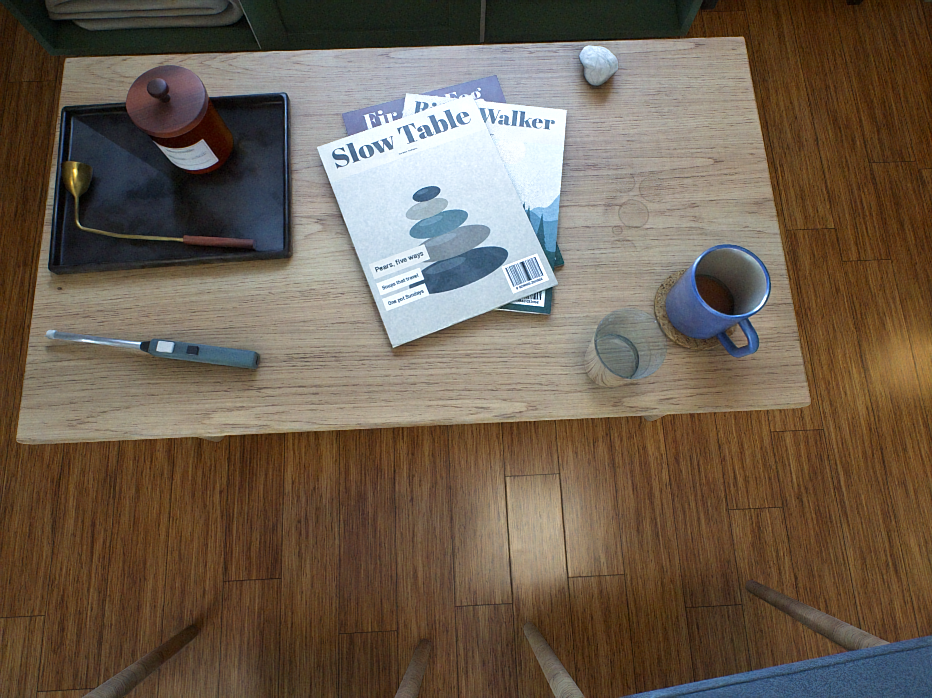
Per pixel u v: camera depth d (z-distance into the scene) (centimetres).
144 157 75.2
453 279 71.1
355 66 79.3
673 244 74.0
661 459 111.4
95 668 101.8
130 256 72.1
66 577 105.1
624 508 109.2
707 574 106.7
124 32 122.4
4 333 115.2
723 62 80.3
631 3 125.8
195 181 74.5
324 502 108.7
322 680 101.8
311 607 104.5
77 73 78.5
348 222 72.6
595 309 71.9
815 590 106.3
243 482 109.3
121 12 118.3
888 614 105.6
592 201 75.2
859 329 117.9
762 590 100.0
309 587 105.3
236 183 74.5
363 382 69.4
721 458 111.6
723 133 77.7
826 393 114.7
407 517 108.3
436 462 110.7
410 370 69.8
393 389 69.2
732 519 109.0
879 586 106.6
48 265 70.6
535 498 109.4
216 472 109.7
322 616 104.2
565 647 103.6
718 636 104.3
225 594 104.8
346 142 75.1
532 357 70.4
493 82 78.5
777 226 74.8
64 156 74.3
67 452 110.1
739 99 79.0
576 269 73.0
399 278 71.0
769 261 73.6
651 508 109.3
